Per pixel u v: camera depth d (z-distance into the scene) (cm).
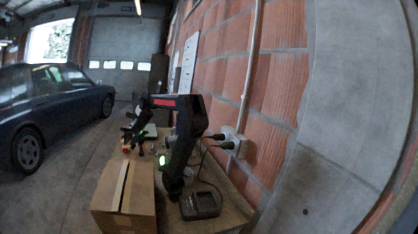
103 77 498.6
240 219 48.6
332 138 25.9
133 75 546.3
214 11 99.7
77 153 173.6
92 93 253.8
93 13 383.5
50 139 133.6
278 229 35.5
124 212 29.6
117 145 85.9
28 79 82.5
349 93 21.8
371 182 13.9
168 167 50.7
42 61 109.6
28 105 84.7
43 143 119.8
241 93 66.6
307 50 33.9
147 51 544.5
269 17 47.3
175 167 48.1
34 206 51.6
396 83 9.5
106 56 484.1
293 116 40.0
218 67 90.1
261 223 43.4
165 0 471.2
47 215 57.1
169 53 376.1
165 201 53.0
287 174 37.7
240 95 67.3
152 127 116.5
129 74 538.7
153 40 541.9
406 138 7.3
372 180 13.8
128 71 537.0
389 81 11.3
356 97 20.0
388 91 11.9
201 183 68.7
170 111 269.9
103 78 499.8
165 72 365.0
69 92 178.4
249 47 60.9
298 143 35.5
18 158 60.5
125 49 507.2
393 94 10.6
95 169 158.1
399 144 8.7
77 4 349.6
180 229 41.1
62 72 158.7
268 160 48.6
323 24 25.4
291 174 36.3
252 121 58.8
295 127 39.0
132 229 31.7
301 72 36.9
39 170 98.9
